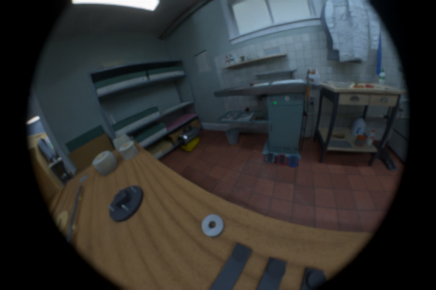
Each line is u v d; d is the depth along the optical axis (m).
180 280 0.061
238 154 1.529
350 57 0.537
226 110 2.093
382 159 0.431
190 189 0.236
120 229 0.128
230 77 1.730
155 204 0.200
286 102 0.983
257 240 0.108
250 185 1.003
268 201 0.782
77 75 0.824
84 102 0.983
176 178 0.279
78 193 0.185
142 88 1.855
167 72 1.796
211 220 0.147
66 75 0.673
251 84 1.140
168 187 0.250
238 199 0.889
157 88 2.142
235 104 1.920
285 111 1.016
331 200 0.526
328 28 0.535
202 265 0.084
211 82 1.992
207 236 0.129
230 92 1.294
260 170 1.150
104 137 1.193
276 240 0.098
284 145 1.182
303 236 0.087
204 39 1.629
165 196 0.222
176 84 2.513
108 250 0.076
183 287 0.052
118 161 0.429
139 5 0.858
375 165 0.468
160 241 0.119
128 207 0.178
